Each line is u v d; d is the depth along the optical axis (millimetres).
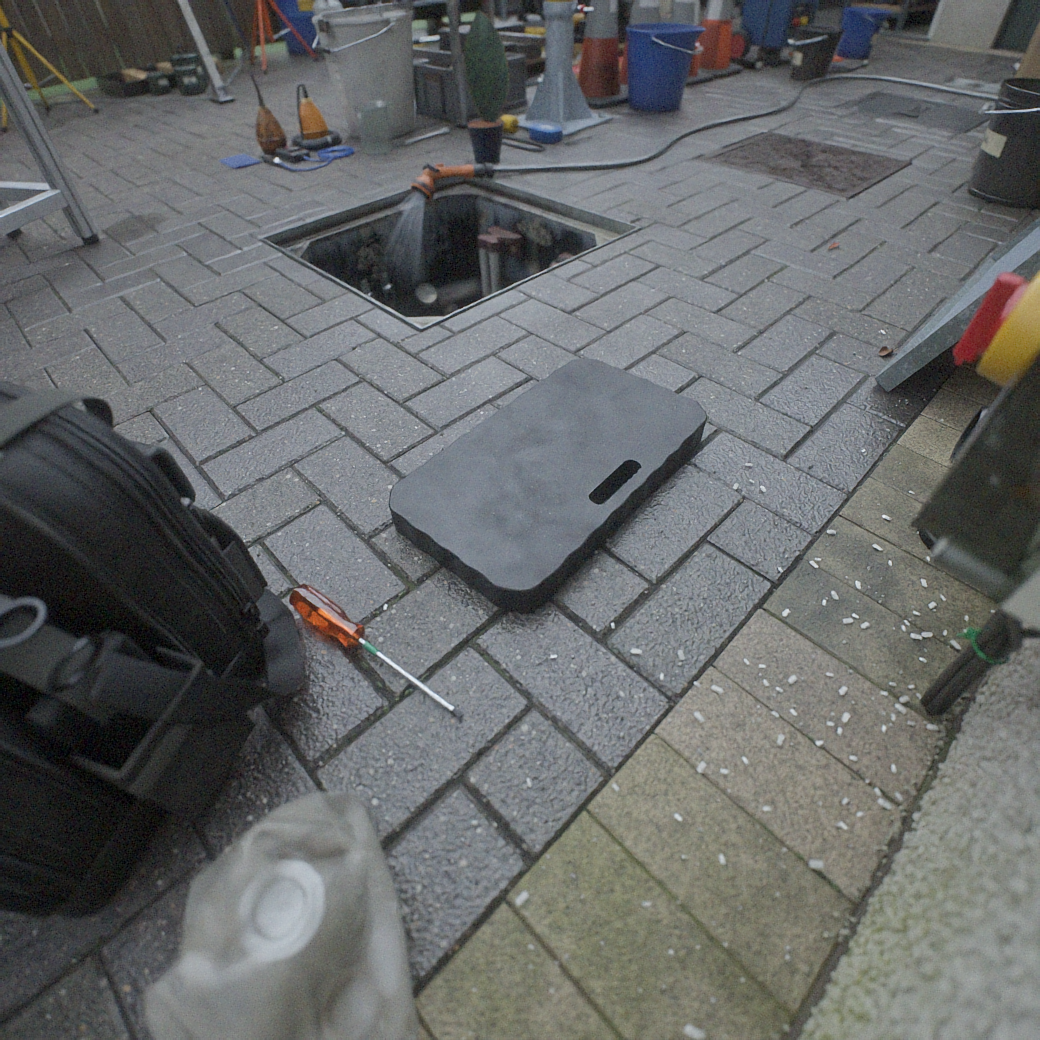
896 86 2504
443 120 2132
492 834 472
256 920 322
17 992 397
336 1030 378
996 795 357
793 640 587
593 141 1875
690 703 544
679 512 714
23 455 351
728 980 398
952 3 3397
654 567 657
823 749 511
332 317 1082
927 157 1732
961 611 603
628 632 600
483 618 616
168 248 1354
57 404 377
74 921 430
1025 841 294
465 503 675
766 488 739
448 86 2037
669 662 574
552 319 1053
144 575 416
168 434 856
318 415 871
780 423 828
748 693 551
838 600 617
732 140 1862
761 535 685
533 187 1561
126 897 442
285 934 317
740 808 480
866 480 746
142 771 380
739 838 463
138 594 414
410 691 561
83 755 392
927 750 504
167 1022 387
